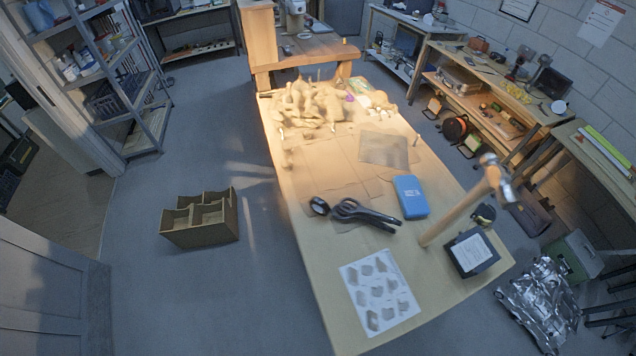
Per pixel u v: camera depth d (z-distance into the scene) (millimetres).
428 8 2054
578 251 943
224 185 1660
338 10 3348
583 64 960
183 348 950
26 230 683
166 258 1280
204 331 1019
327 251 598
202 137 2024
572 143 889
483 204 633
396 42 2777
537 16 1145
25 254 642
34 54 856
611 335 697
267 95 1062
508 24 1399
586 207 1135
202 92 2578
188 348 953
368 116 981
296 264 1281
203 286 1181
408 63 2509
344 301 511
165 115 2101
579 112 1082
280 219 1477
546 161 1428
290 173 776
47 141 1287
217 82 2726
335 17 3439
